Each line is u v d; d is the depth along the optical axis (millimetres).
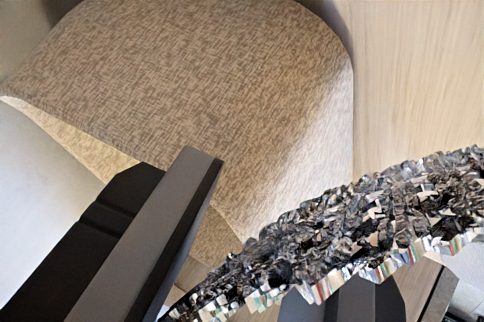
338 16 184
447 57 169
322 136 183
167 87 165
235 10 180
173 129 155
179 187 59
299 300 66
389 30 174
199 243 366
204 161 65
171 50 174
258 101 159
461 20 152
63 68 183
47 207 302
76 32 192
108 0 199
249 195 154
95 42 186
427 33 165
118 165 301
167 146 152
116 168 300
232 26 175
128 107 164
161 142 153
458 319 3294
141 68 173
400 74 192
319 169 198
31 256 307
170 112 159
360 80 211
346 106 205
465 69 169
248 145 155
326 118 182
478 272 260
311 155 179
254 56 165
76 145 262
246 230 156
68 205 318
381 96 212
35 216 296
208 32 175
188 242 65
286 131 162
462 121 194
